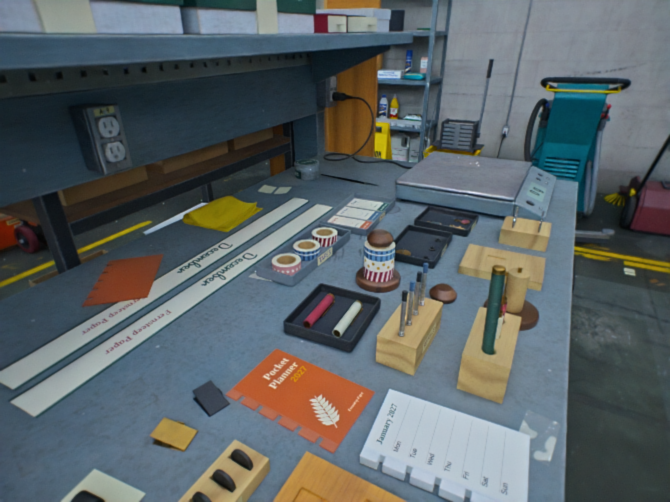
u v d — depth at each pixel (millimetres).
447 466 381
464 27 3632
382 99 4065
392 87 4112
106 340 552
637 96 3303
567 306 618
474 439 406
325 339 535
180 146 869
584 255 2667
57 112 650
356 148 1401
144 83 769
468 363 455
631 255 2667
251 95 1030
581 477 1357
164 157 840
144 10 476
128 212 926
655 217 2858
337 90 1349
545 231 776
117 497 367
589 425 1531
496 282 418
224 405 453
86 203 878
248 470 372
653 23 3101
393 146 4136
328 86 1263
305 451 406
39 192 651
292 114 1202
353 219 892
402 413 433
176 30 516
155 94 793
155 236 831
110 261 738
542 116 2737
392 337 493
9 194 617
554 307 616
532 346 540
